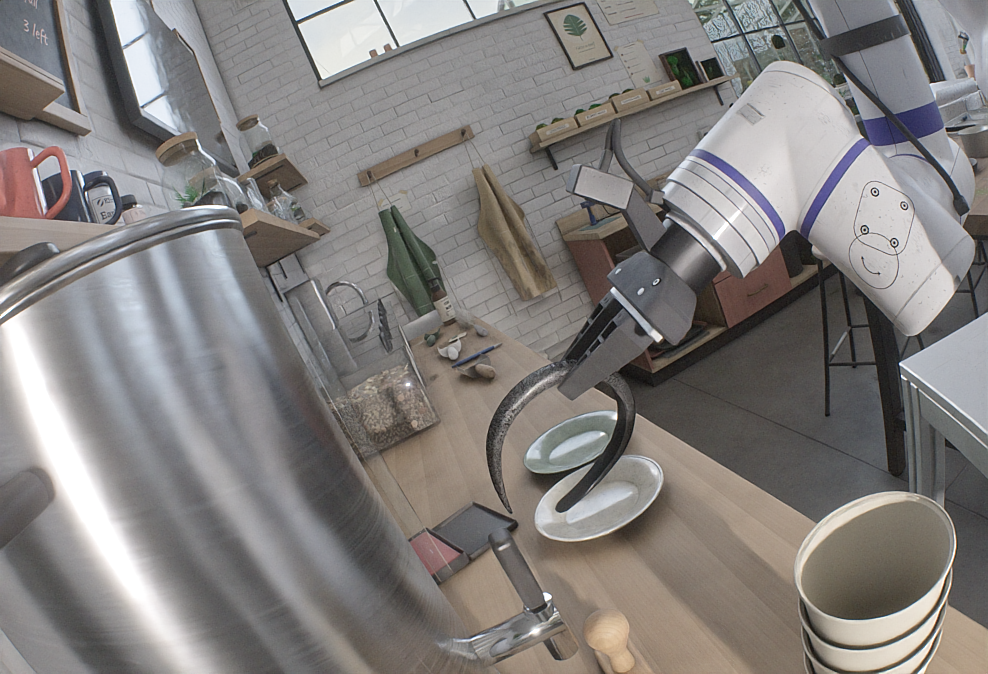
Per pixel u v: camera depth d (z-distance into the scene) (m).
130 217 0.623
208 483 0.166
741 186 0.363
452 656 0.243
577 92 3.158
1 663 0.211
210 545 0.161
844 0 0.333
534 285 3.140
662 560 0.473
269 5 2.725
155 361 0.162
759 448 2.005
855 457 1.626
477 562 0.605
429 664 0.223
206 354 0.180
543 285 3.159
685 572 0.442
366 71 2.912
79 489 0.135
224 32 2.696
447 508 0.762
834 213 0.338
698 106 3.320
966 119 1.489
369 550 0.223
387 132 2.988
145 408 0.155
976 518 1.033
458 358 1.556
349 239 3.033
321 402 0.250
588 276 3.189
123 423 0.148
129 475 0.147
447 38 2.967
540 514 0.615
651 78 3.229
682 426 2.469
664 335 0.372
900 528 0.204
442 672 0.228
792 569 0.376
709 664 0.333
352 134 2.952
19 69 0.413
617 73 3.187
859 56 0.354
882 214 0.311
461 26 2.942
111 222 0.455
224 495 0.170
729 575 0.411
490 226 3.131
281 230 1.203
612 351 0.412
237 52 2.736
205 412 0.173
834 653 0.175
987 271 2.065
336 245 3.024
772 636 0.325
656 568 0.467
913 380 0.475
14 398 0.125
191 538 0.157
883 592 0.217
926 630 0.154
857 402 1.896
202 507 0.163
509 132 3.119
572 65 3.110
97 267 0.149
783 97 0.352
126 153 0.930
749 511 0.473
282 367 0.221
